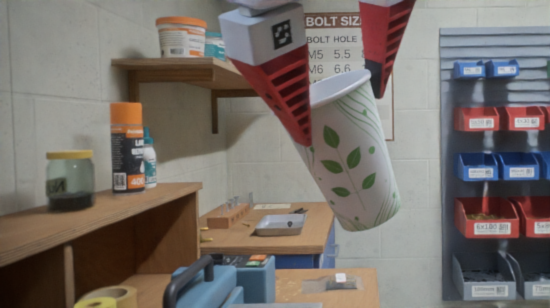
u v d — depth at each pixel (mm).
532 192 2055
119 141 987
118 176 990
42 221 726
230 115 2066
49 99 914
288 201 2080
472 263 2056
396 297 2095
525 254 2052
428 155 2067
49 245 628
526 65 2021
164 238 1206
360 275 1169
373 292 1048
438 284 2091
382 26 326
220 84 1668
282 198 2080
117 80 1168
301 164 2073
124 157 990
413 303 2095
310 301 1001
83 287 989
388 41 336
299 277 1162
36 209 839
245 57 241
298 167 2074
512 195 2056
